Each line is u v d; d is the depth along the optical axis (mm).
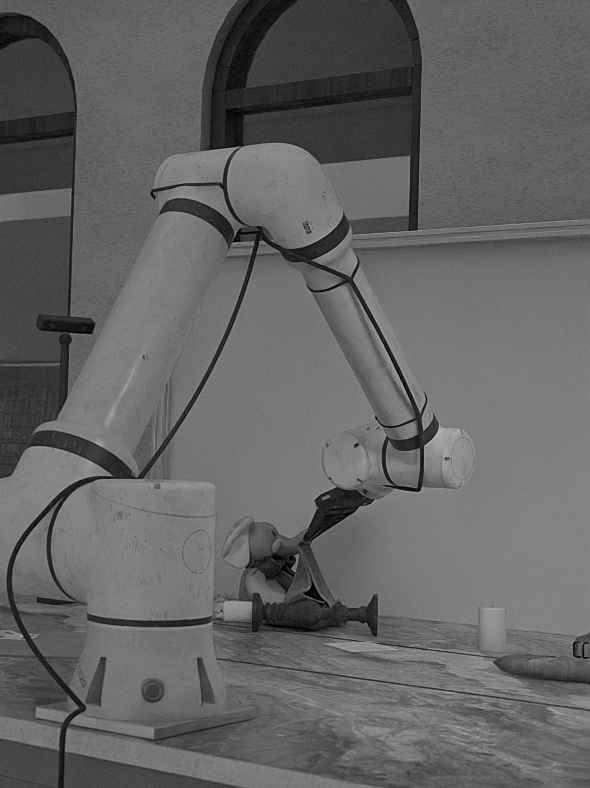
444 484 2497
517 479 2953
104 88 3779
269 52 7323
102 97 3781
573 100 3052
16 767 1910
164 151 3659
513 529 2954
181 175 2281
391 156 8410
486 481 2993
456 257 3055
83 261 3795
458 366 3041
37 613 2985
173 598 1853
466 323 3035
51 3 3896
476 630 2914
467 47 3195
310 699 2095
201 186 2249
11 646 2493
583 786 1609
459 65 3205
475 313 3024
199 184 2243
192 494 1870
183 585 1860
